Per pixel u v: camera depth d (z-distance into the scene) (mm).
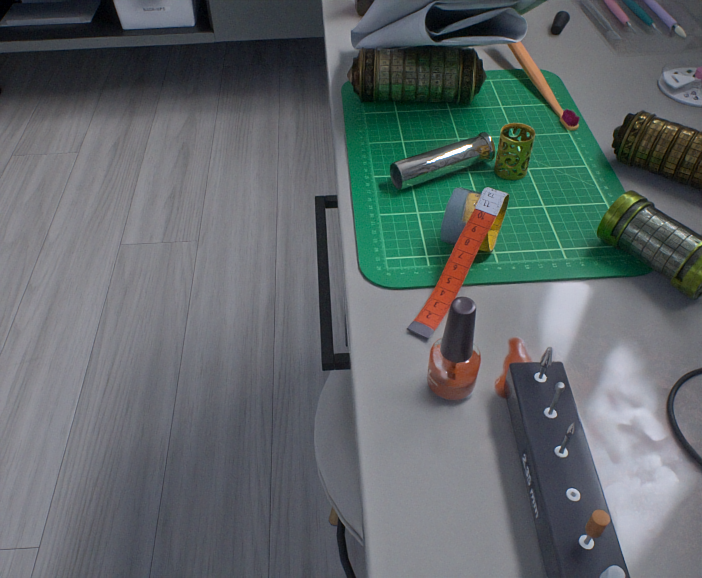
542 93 630
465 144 542
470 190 486
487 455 374
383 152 579
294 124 1993
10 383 1349
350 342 435
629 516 347
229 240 1636
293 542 1104
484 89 649
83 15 1901
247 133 1966
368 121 614
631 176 550
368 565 334
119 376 1354
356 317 449
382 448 379
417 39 552
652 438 379
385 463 373
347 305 458
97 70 2261
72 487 1185
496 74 668
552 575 315
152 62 2291
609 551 309
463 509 353
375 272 475
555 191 534
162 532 1123
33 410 1302
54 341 1424
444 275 454
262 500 1158
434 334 437
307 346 1395
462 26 535
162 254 1607
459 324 355
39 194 1786
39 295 1521
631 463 368
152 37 1816
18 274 1572
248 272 1555
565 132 593
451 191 538
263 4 1766
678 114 613
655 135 523
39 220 1709
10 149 1940
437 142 587
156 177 1825
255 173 1826
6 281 1556
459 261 454
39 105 2110
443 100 617
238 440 1242
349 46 725
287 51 2321
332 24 764
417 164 528
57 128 2013
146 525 1132
